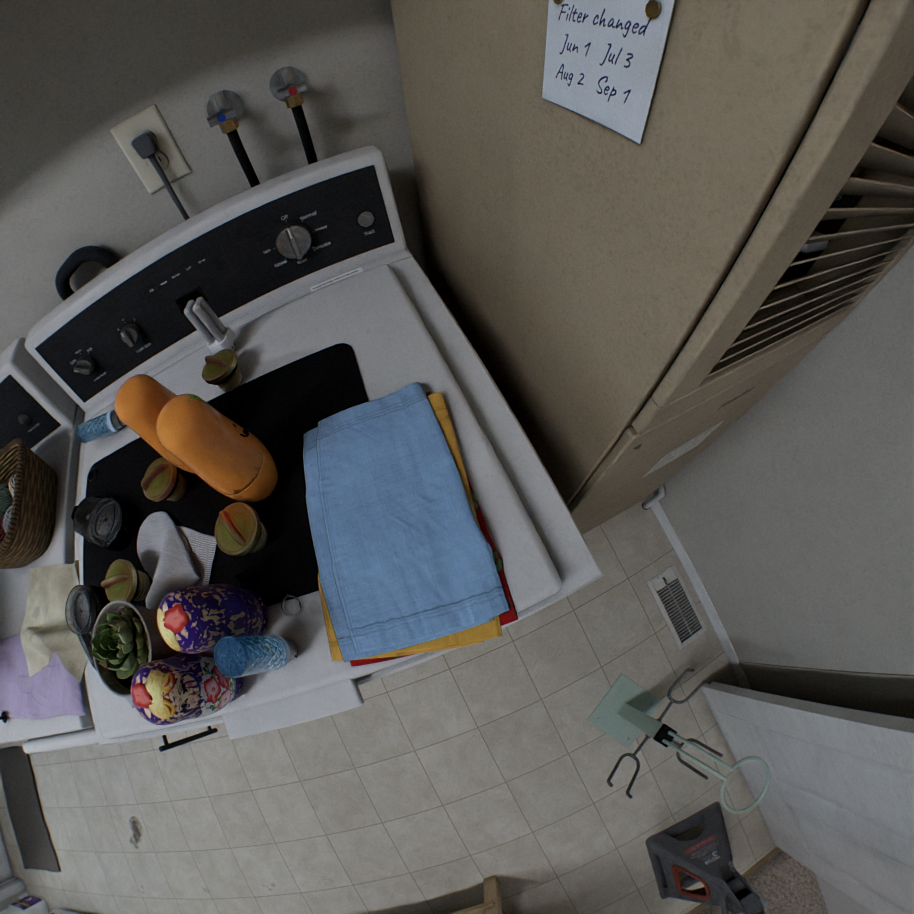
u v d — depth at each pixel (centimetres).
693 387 27.3
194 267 42.5
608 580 118.1
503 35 18.7
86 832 70.5
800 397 54.4
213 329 39.3
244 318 51.6
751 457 73.3
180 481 35.7
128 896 59.8
